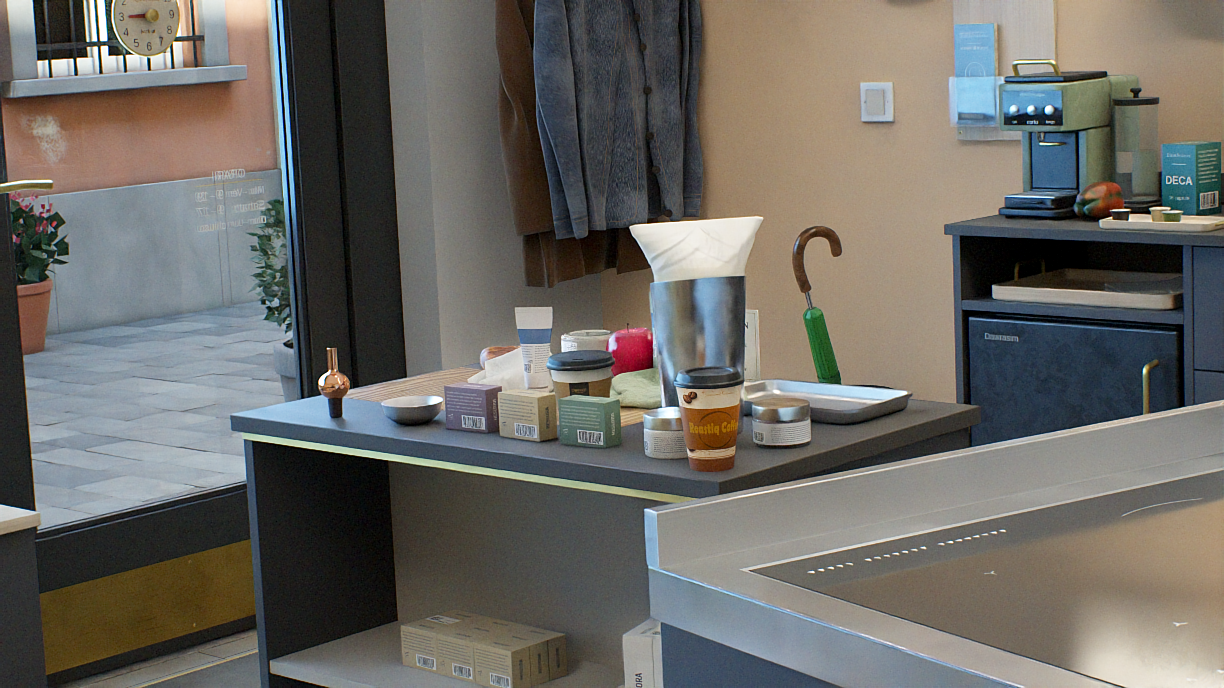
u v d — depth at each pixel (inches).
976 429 176.54
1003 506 81.90
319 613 134.91
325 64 205.40
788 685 70.39
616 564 126.72
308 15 203.60
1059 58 188.69
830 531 79.16
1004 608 68.91
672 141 210.10
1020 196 175.58
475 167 212.47
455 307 211.74
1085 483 84.93
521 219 205.35
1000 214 176.78
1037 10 188.89
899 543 77.36
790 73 207.13
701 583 73.50
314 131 204.96
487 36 212.52
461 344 212.61
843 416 118.82
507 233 216.09
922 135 198.64
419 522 137.00
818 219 207.32
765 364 213.71
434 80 207.98
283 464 132.17
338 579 135.83
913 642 65.77
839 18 202.73
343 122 206.61
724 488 107.26
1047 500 82.51
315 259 206.00
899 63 199.19
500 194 215.08
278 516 132.15
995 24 191.01
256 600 132.09
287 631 133.20
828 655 68.23
